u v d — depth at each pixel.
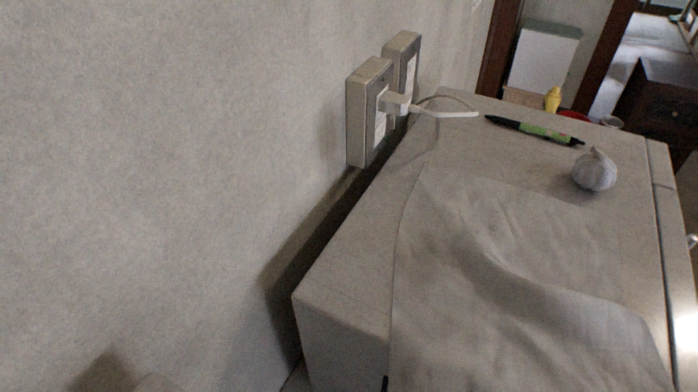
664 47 3.733
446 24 0.737
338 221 0.532
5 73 0.138
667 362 0.291
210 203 0.276
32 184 0.160
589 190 0.447
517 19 2.392
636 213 0.417
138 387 0.206
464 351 0.306
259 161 0.316
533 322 0.321
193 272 0.282
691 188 2.130
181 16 0.203
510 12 2.111
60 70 0.156
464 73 1.108
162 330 0.269
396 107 0.431
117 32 0.174
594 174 0.421
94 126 0.178
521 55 2.299
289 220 0.398
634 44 3.768
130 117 0.195
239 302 0.357
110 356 0.230
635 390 0.276
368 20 0.416
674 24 4.266
